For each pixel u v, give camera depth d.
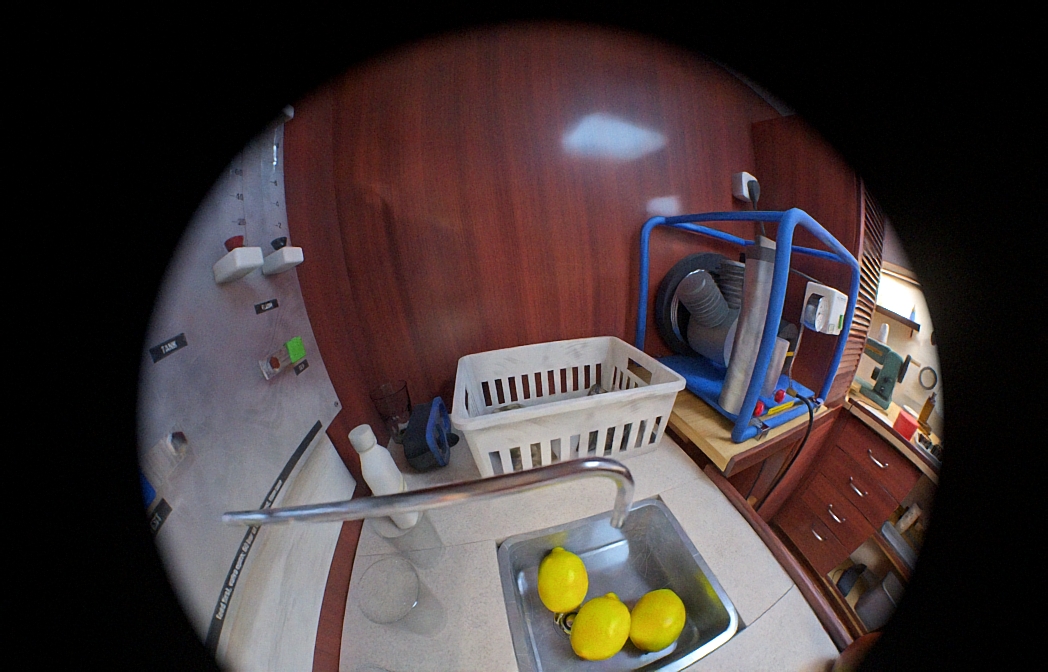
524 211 0.413
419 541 0.327
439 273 0.446
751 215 0.239
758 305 0.280
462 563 0.300
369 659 0.177
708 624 0.231
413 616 0.233
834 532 0.620
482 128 0.288
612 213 0.443
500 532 0.341
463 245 0.427
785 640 0.142
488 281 0.480
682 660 0.170
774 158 0.289
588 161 0.366
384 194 0.321
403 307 0.462
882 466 0.399
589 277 0.520
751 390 0.306
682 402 0.488
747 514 0.298
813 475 0.769
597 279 0.526
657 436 0.427
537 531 0.338
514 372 0.558
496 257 0.456
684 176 0.398
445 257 0.431
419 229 0.385
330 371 0.335
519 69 0.205
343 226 0.329
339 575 0.247
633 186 0.409
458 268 0.450
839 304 0.273
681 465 0.416
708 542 0.286
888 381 0.435
